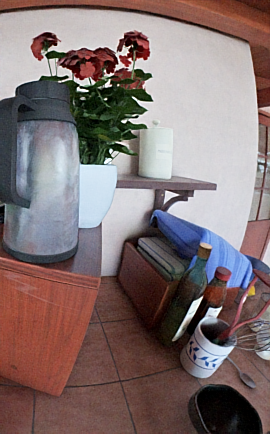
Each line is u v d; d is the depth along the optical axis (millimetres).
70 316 226
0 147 205
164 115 547
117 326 428
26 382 292
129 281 553
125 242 653
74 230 254
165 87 525
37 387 281
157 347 316
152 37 491
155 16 464
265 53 413
